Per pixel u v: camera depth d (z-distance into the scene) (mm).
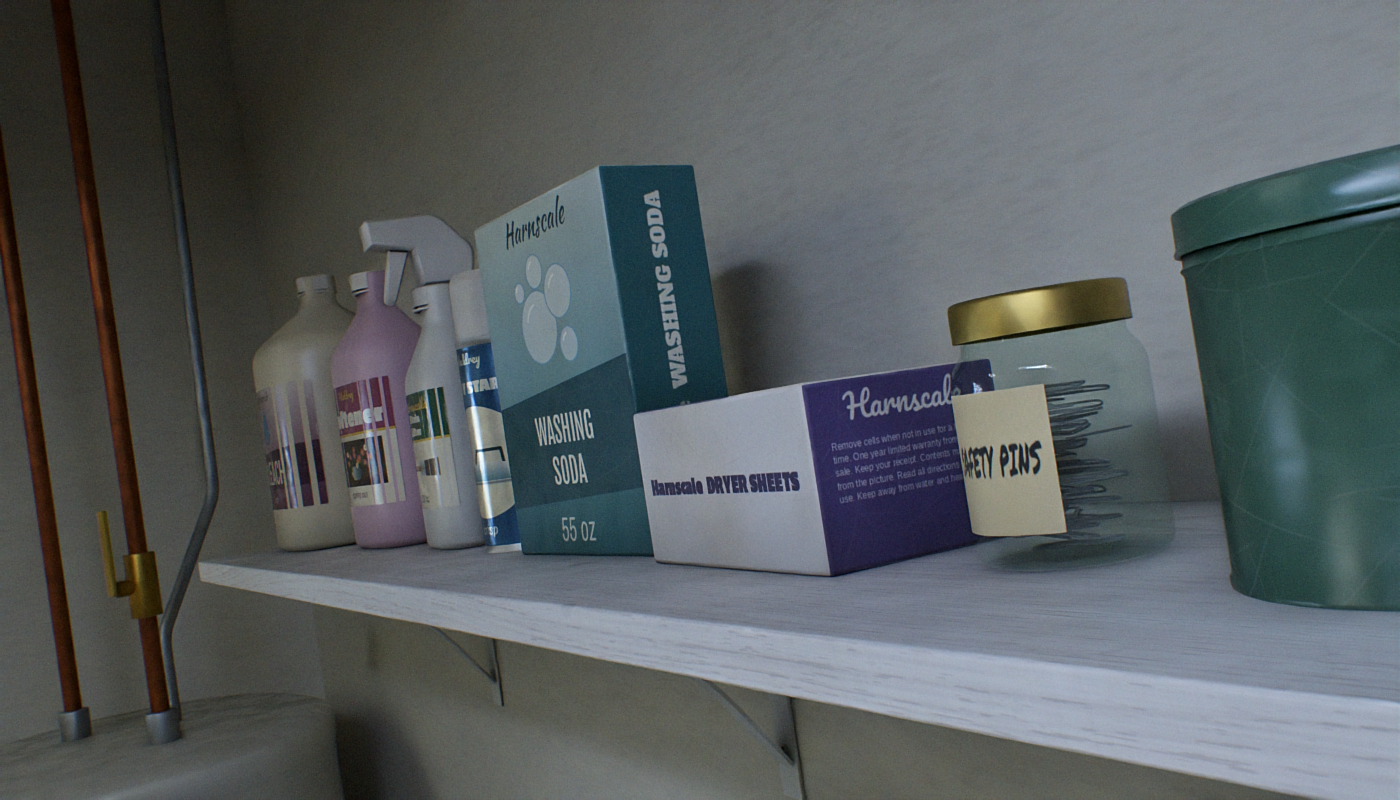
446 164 1330
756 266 862
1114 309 438
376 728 1826
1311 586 318
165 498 1978
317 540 1214
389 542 1080
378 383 1077
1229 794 584
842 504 505
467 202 1293
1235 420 337
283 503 1240
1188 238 346
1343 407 305
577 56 1049
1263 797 569
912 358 736
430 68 1337
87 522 1917
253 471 2051
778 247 837
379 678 1782
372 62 1494
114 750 1537
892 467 518
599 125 1030
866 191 754
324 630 2022
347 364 1102
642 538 690
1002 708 316
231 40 2089
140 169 2006
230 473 2032
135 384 1971
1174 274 576
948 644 340
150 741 1537
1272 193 313
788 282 832
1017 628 347
